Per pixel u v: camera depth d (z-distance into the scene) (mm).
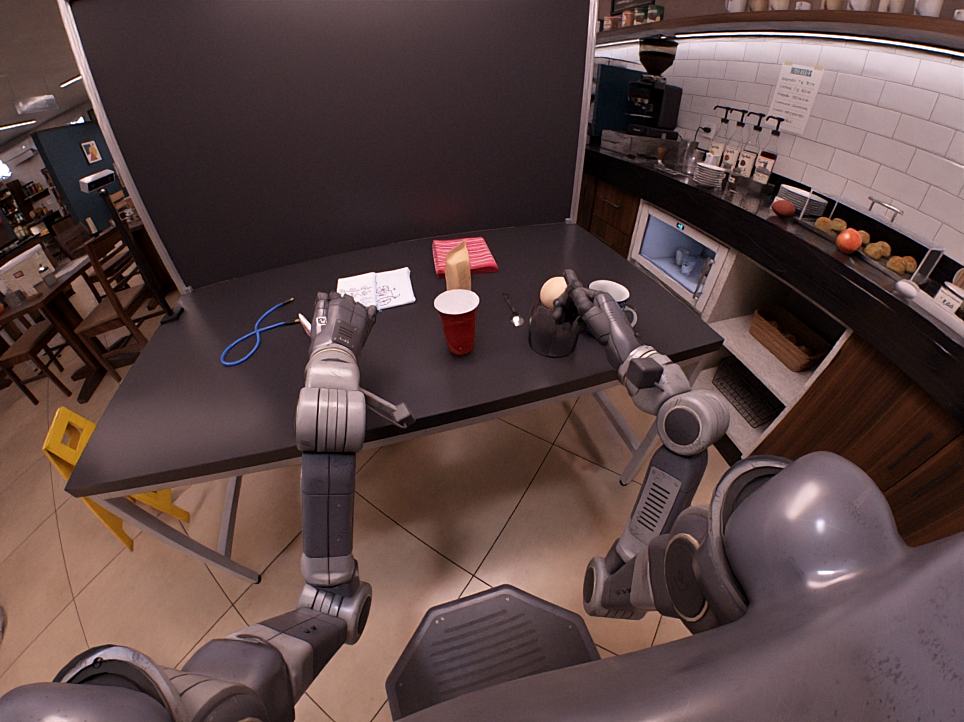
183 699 108
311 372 330
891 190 704
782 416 896
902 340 492
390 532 1056
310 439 284
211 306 808
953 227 538
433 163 912
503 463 1261
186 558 906
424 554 1003
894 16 385
